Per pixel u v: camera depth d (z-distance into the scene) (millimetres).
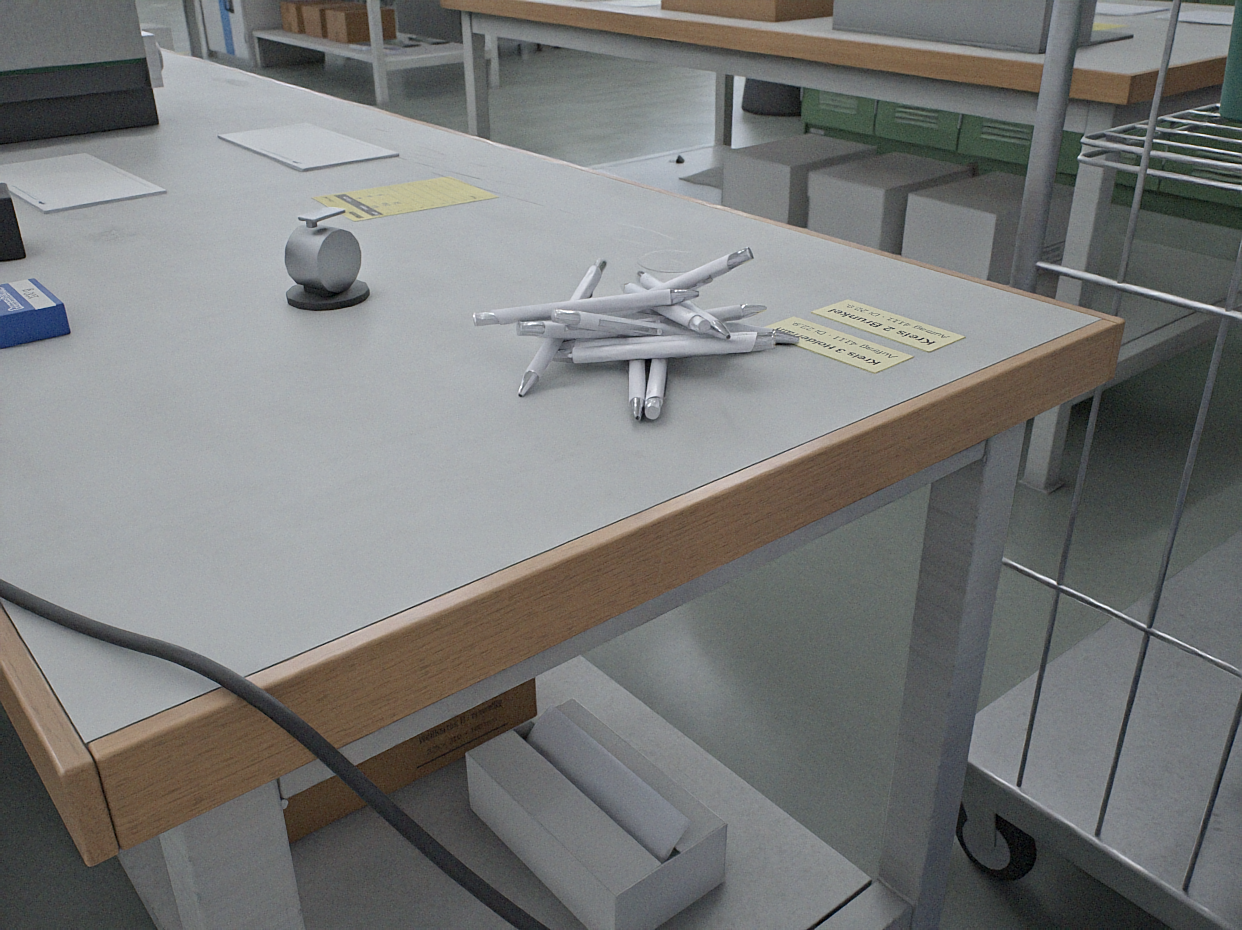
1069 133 3963
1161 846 1128
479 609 490
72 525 543
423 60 5825
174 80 1738
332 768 421
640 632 1733
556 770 1066
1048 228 2552
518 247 945
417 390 683
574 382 692
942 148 4378
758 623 1752
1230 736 993
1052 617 1104
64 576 503
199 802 432
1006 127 4142
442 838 1084
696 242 954
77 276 883
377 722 476
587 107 5660
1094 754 1246
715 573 655
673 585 569
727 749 1500
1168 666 1383
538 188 1123
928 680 916
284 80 6475
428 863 1057
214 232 991
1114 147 937
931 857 992
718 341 681
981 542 844
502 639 505
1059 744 1261
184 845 482
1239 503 2075
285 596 488
